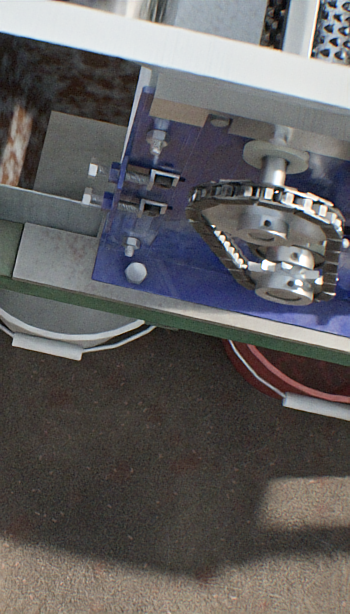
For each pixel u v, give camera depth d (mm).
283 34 854
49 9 523
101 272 1138
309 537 1708
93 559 1702
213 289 1135
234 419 1745
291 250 936
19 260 1145
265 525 1712
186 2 818
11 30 521
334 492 1722
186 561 1701
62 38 520
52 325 1770
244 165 874
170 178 925
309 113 787
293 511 1716
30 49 1342
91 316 1773
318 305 1132
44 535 1709
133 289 1139
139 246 1100
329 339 1129
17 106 1348
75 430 1741
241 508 1717
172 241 1080
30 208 1114
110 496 1721
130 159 914
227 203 798
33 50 1343
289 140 805
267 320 1133
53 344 1530
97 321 1772
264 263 926
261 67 517
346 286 1088
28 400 1751
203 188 815
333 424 1743
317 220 789
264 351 1762
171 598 1690
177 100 789
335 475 1727
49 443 1737
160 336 1771
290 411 1747
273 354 1761
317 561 1701
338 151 803
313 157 830
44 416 1746
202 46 519
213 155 869
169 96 789
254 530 1710
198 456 1733
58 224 1141
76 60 1342
